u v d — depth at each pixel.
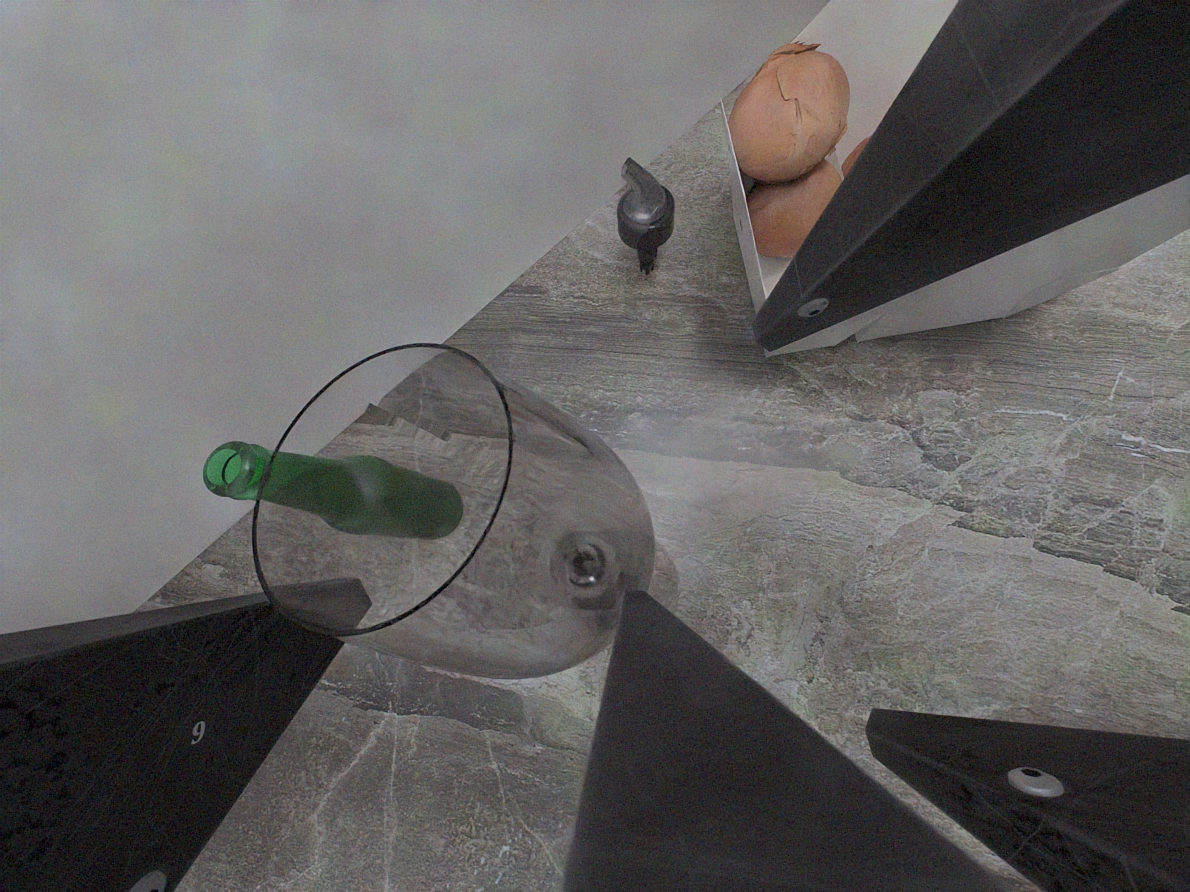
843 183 0.074
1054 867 0.056
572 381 0.391
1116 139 0.059
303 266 0.279
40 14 0.154
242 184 0.227
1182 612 0.287
